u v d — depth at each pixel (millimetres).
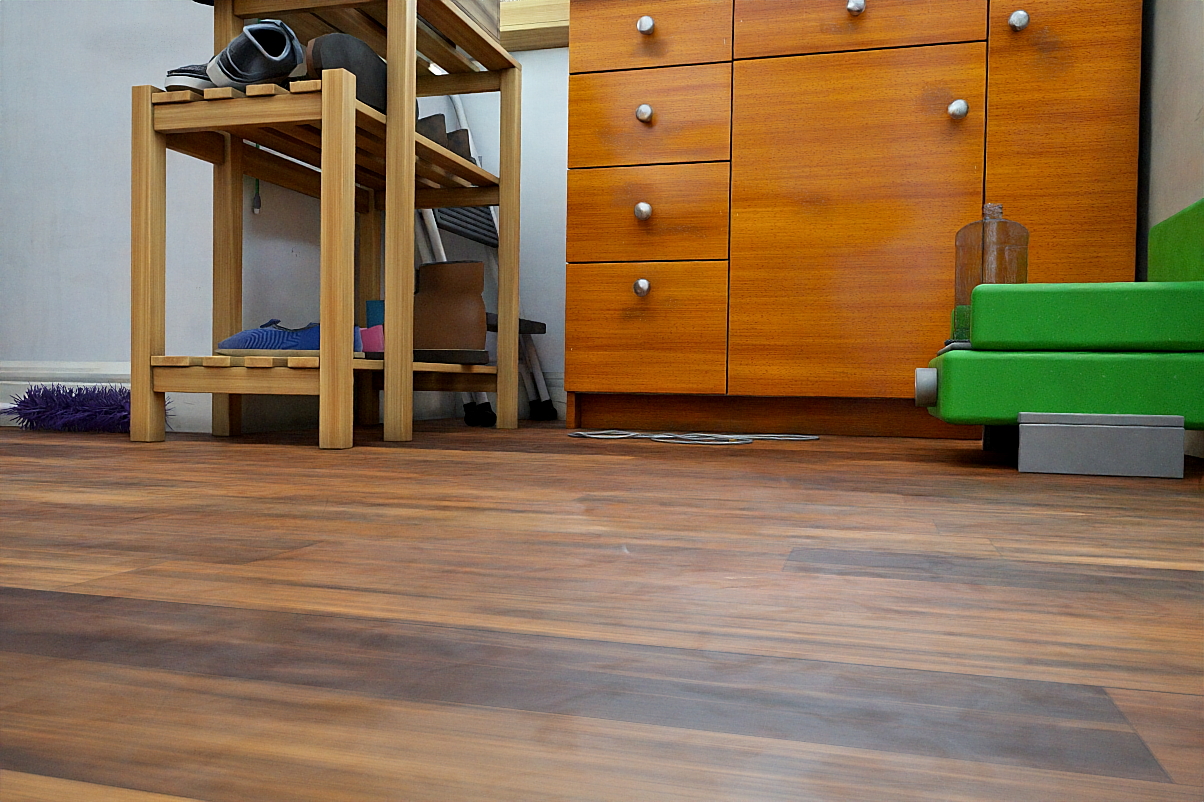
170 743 242
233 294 1495
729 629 363
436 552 515
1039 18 1630
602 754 239
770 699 283
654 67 1817
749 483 897
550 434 1676
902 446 1484
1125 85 1596
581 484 867
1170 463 1009
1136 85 1592
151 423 1331
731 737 252
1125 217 1600
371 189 1903
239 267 1507
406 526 605
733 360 1782
